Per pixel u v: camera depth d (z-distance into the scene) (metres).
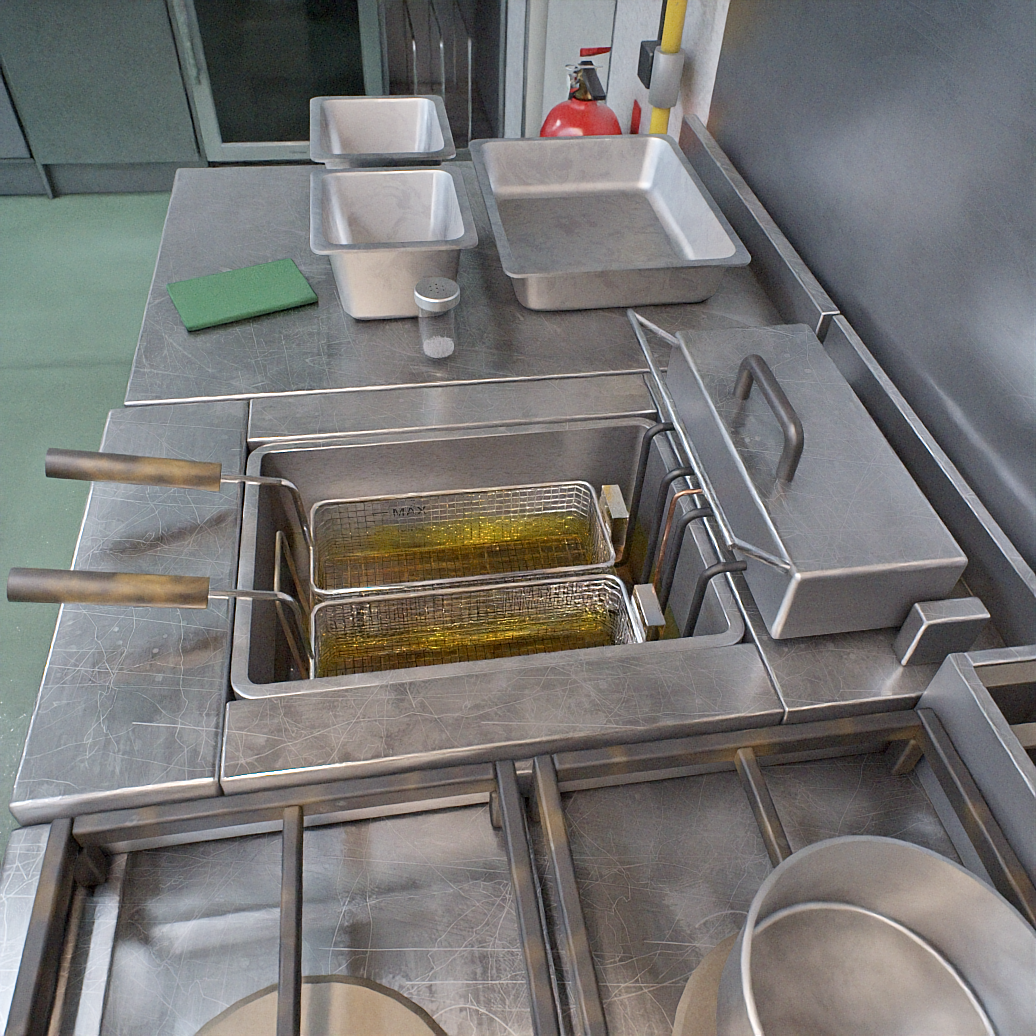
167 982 0.544
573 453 0.873
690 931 0.576
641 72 1.322
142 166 2.968
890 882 0.497
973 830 0.573
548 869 0.600
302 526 0.792
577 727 0.620
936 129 0.764
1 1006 0.501
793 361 0.789
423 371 0.899
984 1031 0.483
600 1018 0.480
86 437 2.152
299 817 0.552
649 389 0.895
